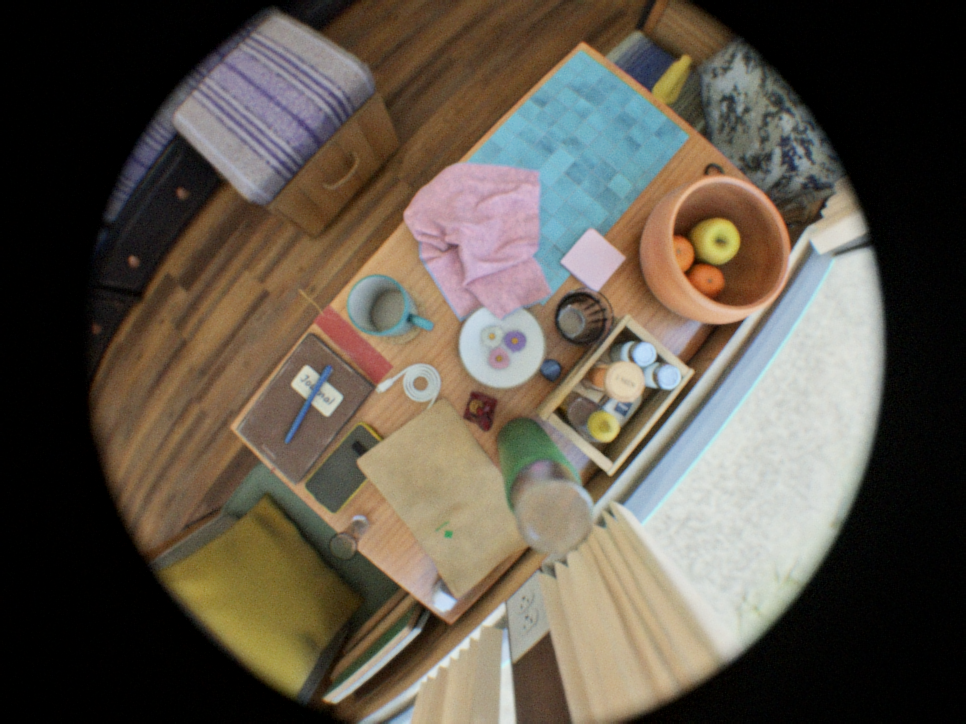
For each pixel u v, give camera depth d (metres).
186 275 1.317
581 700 0.222
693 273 0.517
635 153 0.574
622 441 0.536
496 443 0.561
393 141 1.210
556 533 0.292
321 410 0.546
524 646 0.376
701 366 0.531
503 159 0.574
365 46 1.346
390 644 0.523
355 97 0.907
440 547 0.546
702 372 0.516
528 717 0.282
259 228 1.322
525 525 0.291
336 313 0.567
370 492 0.559
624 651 0.233
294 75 0.856
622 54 0.832
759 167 0.625
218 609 0.528
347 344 0.566
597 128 0.575
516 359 0.560
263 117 0.854
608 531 0.408
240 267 1.318
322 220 1.214
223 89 0.856
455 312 0.565
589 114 0.576
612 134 0.575
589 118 0.576
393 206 1.323
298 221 1.111
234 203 1.326
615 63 0.831
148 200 1.058
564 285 0.569
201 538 0.697
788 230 0.569
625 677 0.206
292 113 0.854
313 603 0.671
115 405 1.301
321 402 0.546
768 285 0.467
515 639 0.399
